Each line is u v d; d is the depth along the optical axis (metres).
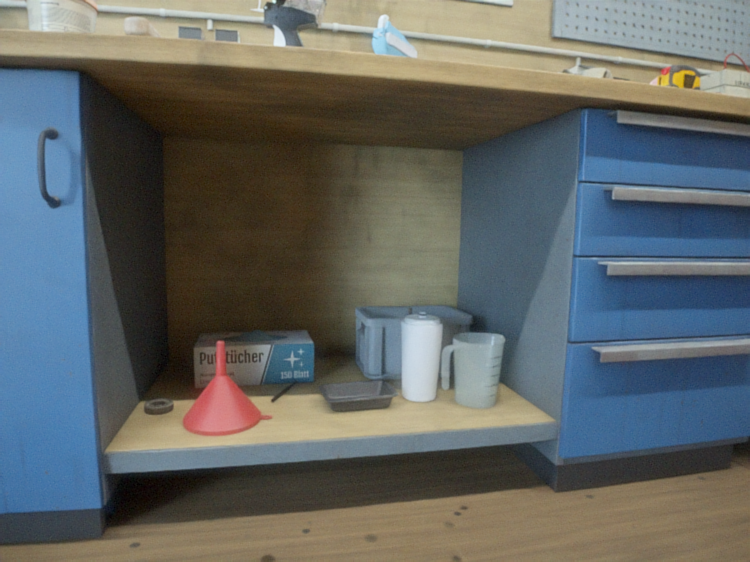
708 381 1.081
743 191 1.150
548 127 1.066
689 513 0.990
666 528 0.940
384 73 0.800
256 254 1.486
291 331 1.395
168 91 0.894
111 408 0.903
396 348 1.298
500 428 1.004
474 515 0.990
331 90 0.881
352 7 1.455
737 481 1.116
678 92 0.919
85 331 0.799
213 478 1.115
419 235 1.584
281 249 1.499
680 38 1.679
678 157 0.993
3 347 0.775
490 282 1.360
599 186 0.962
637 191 0.943
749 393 1.112
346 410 1.072
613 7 1.611
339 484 1.105
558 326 1.036
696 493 1.068
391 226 1.562
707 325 1.061
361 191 1.528
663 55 1.691
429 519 0.975
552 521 0.969
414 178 1.558
